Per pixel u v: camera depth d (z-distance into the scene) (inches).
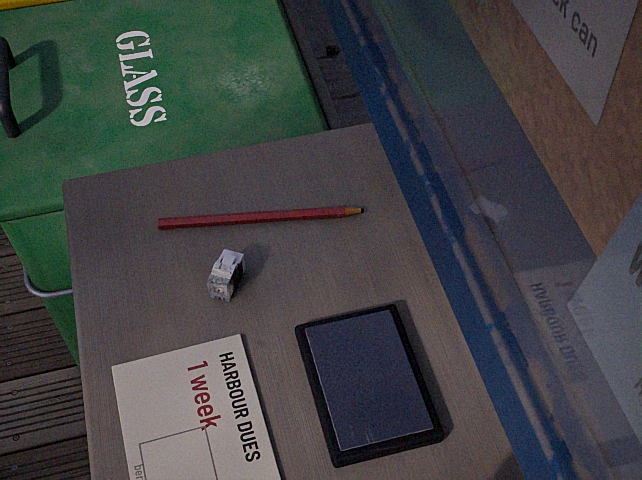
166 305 23.18
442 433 20.41
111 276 23.79
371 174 26.07
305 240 24.52
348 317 22.42
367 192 25.63
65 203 25.49
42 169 37.24
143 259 24.14
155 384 21.56
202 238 24.59
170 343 22.44
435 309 23.03
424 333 22.57
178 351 22.15
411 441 20.28
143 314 23.00
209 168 26.28
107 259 24.15
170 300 23.27
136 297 23.34
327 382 21.16
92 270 23.92
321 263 24.01
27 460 59.32
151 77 40.85
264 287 23.52
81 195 25.64
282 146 26.84
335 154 26.60
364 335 21.99
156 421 20.94
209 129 38.69
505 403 13.63
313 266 23.94
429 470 20.24
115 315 22.99
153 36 42.76
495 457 20.43
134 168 26.30
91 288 23.54
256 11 43.94
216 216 24.70
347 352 21.68
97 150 37.92
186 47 42.22
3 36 42.81
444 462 20.36
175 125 38.86
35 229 37.29
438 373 21.83
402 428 20.39
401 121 16.51
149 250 24.34
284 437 20.78
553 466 12.23
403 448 20.29
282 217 24.76
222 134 38.49
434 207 15.26
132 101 39.86
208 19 43.56
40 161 37.54
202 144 38.11
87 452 59.63
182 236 24.64
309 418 21.08
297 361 22.07
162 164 26.40
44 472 58.77
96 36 42.78
